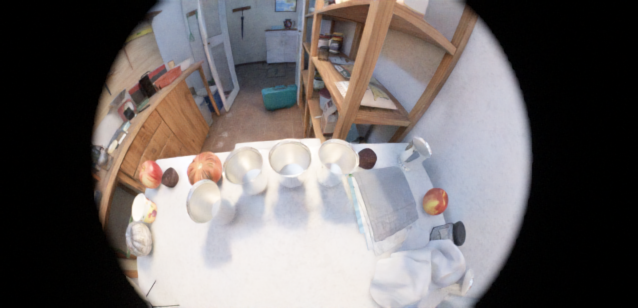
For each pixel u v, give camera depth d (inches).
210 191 7.51
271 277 6.53
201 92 54.23
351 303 5.61
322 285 6.51
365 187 10.34
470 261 4.69
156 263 4.04
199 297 4.04
